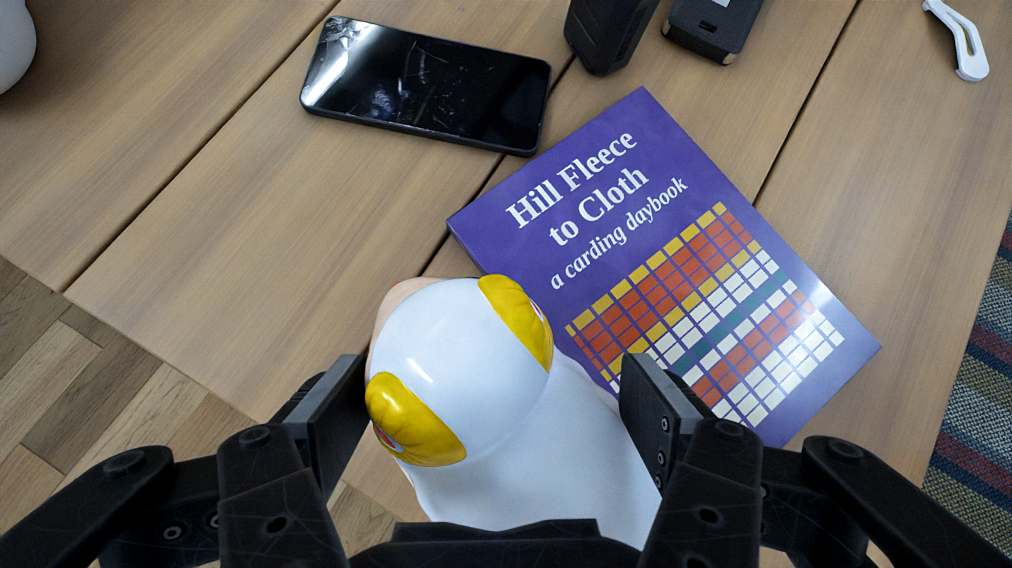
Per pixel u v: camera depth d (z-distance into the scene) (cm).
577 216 25.9
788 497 7.5
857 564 7.4
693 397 10.4
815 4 33.6
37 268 24.3
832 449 7.5
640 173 26.9
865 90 32.1
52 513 6.1
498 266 24.7
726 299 25.4
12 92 26.6
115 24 28.2
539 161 26.5
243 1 29.4
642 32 26.8
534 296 24.5
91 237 25.0
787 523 7.6
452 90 28.1
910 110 32.0
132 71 27.6
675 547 5.0
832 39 32.9
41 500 84.2
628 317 24.7
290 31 29.2
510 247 25.1
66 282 24.4
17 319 91.4
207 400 90.7
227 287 24.9
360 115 27.1
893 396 26.8
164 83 27.6
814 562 7.6
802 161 30.2
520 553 5.6
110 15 28.3
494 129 27.7
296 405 9.9
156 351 23.8
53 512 6.1
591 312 24.6
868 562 7.6
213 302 24.7
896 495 6.6
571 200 26.1
